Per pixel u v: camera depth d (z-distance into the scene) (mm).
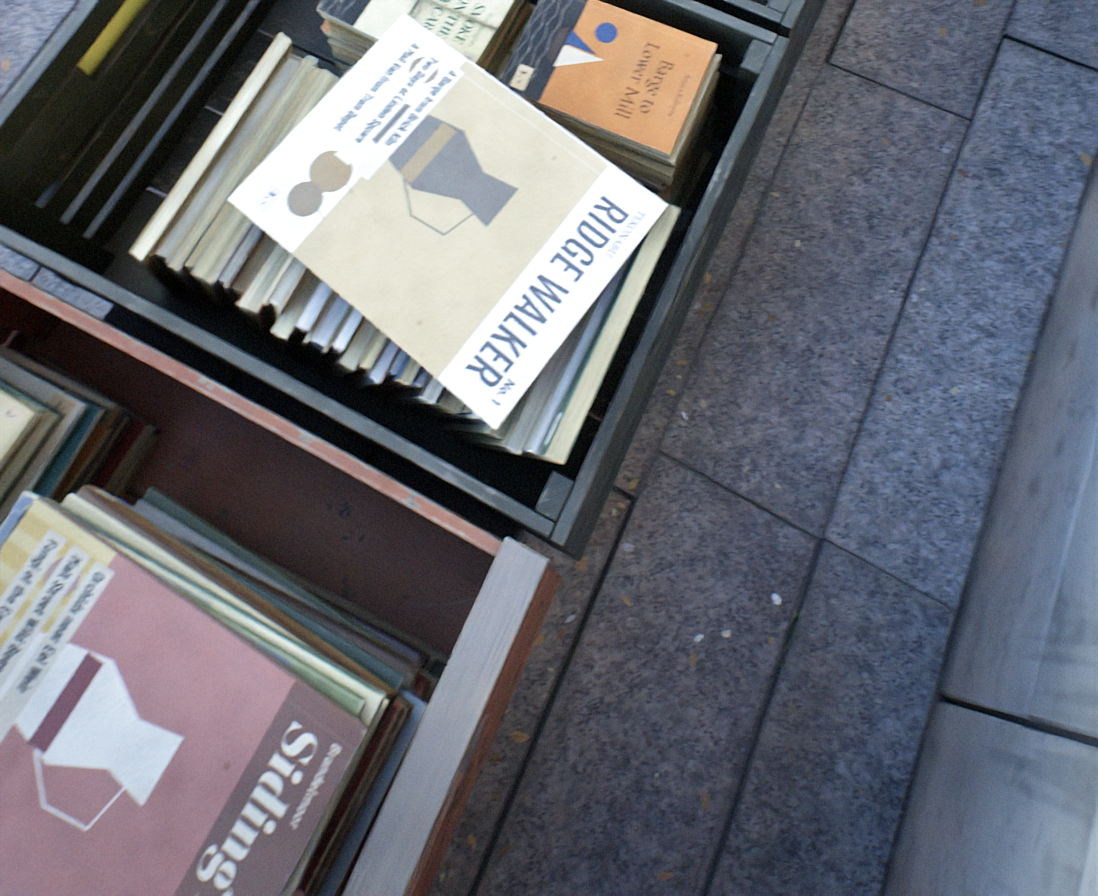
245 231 912
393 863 731
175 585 798
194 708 755
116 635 776
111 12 1052
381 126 917
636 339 1121
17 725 758
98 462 1051
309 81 982
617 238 865
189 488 1084
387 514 1063
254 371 873
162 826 730
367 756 807
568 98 958
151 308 900
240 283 909
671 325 981
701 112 987
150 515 981
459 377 825
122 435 1062
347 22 1034
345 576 1043
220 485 1083
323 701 752
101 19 1043
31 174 1041
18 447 910
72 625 781
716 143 1208
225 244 921
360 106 926
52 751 751
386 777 841
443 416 1008
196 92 1239
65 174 1090
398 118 919
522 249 865
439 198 887
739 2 1000
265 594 891
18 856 728
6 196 993
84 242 1127
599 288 848
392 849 734
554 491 826
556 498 823
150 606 783
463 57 941
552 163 895
